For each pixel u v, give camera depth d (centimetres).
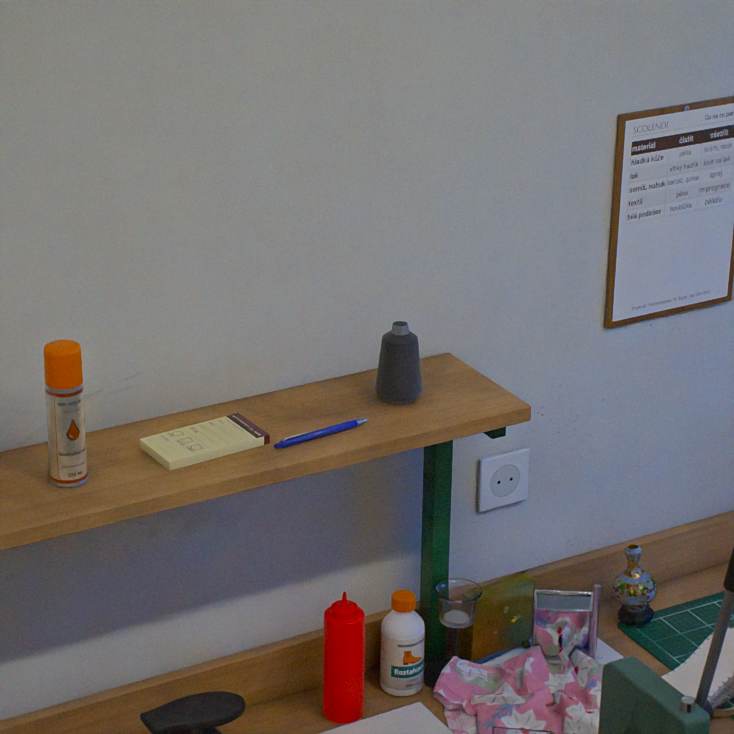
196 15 233.0
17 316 235.4
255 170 244.7
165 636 263.6
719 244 287.8
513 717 266.5
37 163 229.6
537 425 283.6
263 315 253.1
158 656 264.2
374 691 276.1
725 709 270.1
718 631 233.1
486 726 265.4
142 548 256.6
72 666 257.8
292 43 240.9
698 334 293.3
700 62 274.6
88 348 241.9
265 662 270.7
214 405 253.0
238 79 238.9
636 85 270.3
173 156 238.2
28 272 234.1
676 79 273.5
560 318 278.5
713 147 280.5
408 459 273.8
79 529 226.1
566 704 265.2
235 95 239.5
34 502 228.1
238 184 244.2
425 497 273.3
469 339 271.6
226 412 251.1
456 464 278.6
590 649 279.2
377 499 273.6
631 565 289.8
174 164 238.7
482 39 254.8
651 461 297.9
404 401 253.7
